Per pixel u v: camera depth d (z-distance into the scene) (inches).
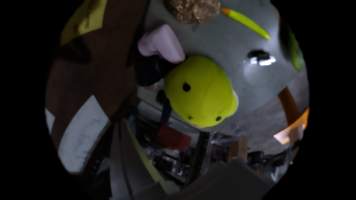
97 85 6.27
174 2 4.54
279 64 5.05
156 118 23.33
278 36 3.43
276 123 44.75
